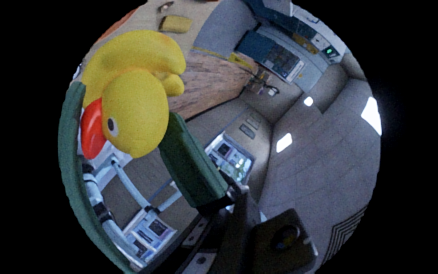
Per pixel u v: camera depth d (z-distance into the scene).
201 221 0.055
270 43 1.121
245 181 2.316
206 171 0.058
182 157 0.063
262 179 2.442
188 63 1.164
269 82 4.086
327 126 1.240
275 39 1.123
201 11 0.095
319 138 1.382
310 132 1.794
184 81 1.445
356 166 0.309
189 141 0.062
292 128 2.874
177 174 0.064
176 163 0.065
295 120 2.967
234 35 1.142
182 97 1.751
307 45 0.673
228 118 3.449
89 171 0.121
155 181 1.390
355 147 0.403
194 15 0.105
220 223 0.051
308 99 2.624
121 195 0.923
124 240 0.082
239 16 0.632
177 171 0.064
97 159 0.189
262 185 2.318
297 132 2.420
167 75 0.062
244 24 0.899
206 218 0.056
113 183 0.932
